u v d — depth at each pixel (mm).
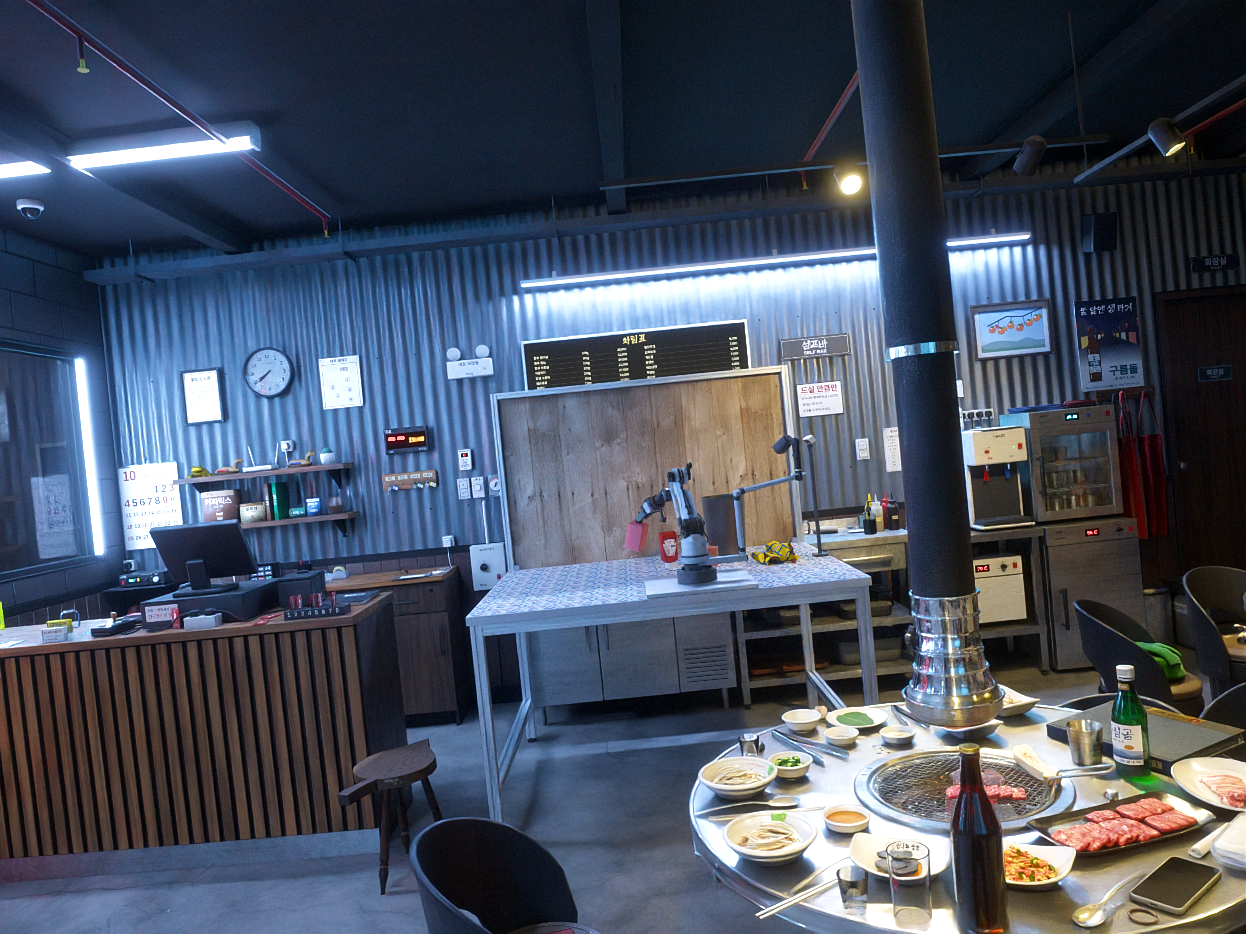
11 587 4163
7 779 3247
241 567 3522
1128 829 1433
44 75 2860
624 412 4410
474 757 4233
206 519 4972
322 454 4977
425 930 2677
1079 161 5099
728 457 4418
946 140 4529
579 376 5045
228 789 3246
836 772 1862
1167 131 3018
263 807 3252
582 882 2890
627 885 2840
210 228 4610
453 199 4726
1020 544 4897
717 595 3200
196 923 2841
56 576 4501
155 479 5113
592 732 4440
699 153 4370
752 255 5095
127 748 3244
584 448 4410
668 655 4526
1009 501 4761
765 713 4468
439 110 3514
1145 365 5102
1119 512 4668
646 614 3218
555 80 3342
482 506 5087
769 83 3571
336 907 2871
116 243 4870
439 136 3795
